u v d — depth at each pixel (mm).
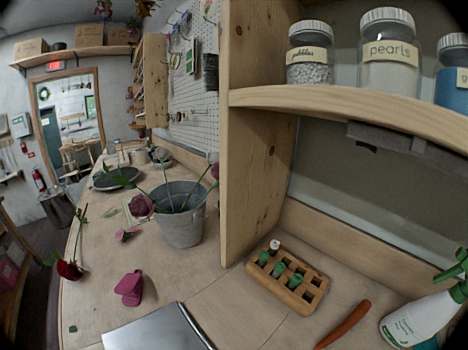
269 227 392
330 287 224
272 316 192
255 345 143
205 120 582
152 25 968
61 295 136
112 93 1581
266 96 114
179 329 164
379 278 187
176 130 864
